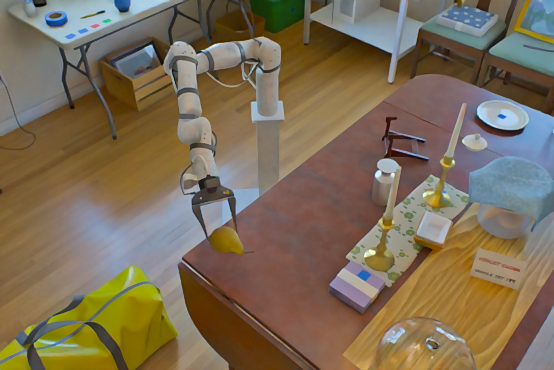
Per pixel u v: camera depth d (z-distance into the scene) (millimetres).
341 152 2037
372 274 1583
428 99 2294
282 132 3346
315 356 1424
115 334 1993
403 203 1837
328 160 2004
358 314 1518
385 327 1486
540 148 2053
